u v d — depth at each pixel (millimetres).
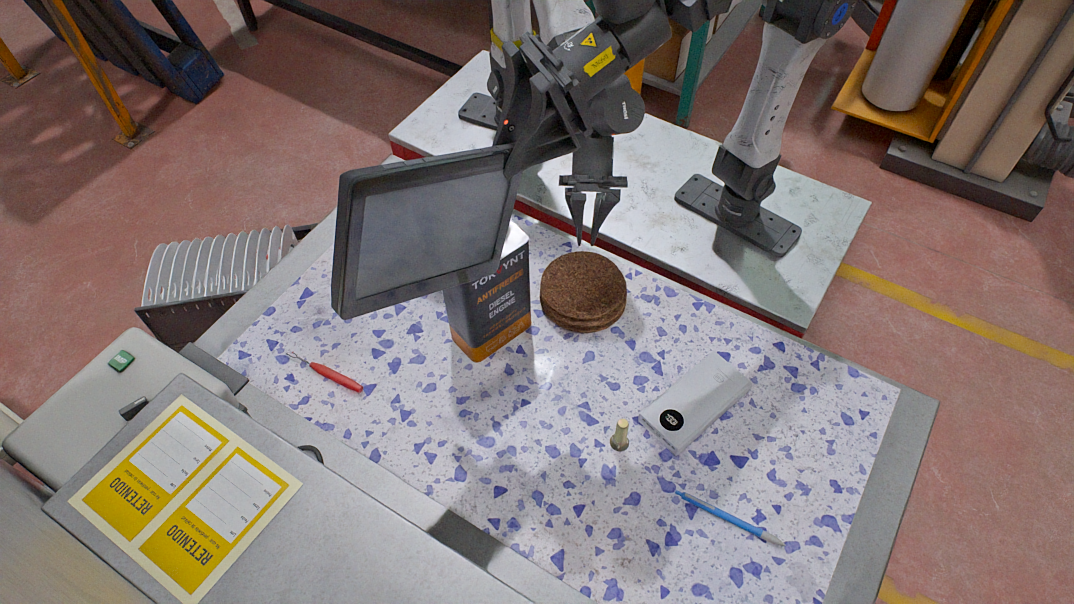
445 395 977
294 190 2402
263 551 592
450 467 916
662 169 1219
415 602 566
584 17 934
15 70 2746
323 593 572
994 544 1680
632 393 974
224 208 2359
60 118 2641
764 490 891
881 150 2462
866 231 2250
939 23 2068
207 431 655
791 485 894
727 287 1071
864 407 955
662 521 871
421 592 571
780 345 1014
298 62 2812
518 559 849
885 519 868
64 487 628
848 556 843
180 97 2700
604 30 669
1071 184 2351
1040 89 2007
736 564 839
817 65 2741
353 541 595
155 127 2602
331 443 940
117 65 2791
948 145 2266
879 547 849
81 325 2095
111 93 2416
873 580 827
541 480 904
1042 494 1748
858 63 2516
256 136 2563
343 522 605
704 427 922
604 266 1067
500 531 867
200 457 640
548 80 630
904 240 2225
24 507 550
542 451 927
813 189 1186
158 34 2687
